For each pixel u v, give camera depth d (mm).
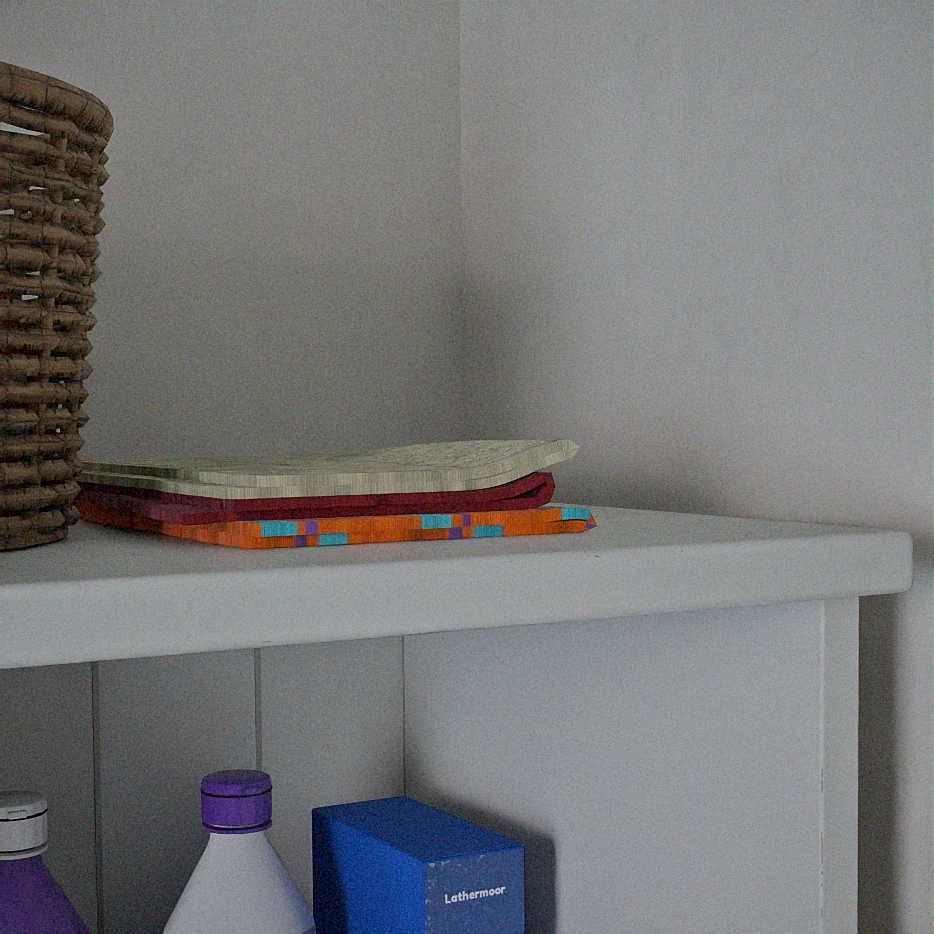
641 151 767
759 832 610
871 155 637
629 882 683
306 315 869
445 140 907
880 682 640
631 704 679
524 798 754
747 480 707
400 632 477
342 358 880
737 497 713
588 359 809
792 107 675
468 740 797
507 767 766
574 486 823
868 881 649
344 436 882
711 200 723
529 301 855
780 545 547
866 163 639
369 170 885
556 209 830
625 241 780
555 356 835
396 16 890
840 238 653
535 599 499
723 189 716
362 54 881
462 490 572
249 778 701
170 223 830
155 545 542
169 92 828
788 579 548
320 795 832
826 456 664
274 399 861
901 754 631
